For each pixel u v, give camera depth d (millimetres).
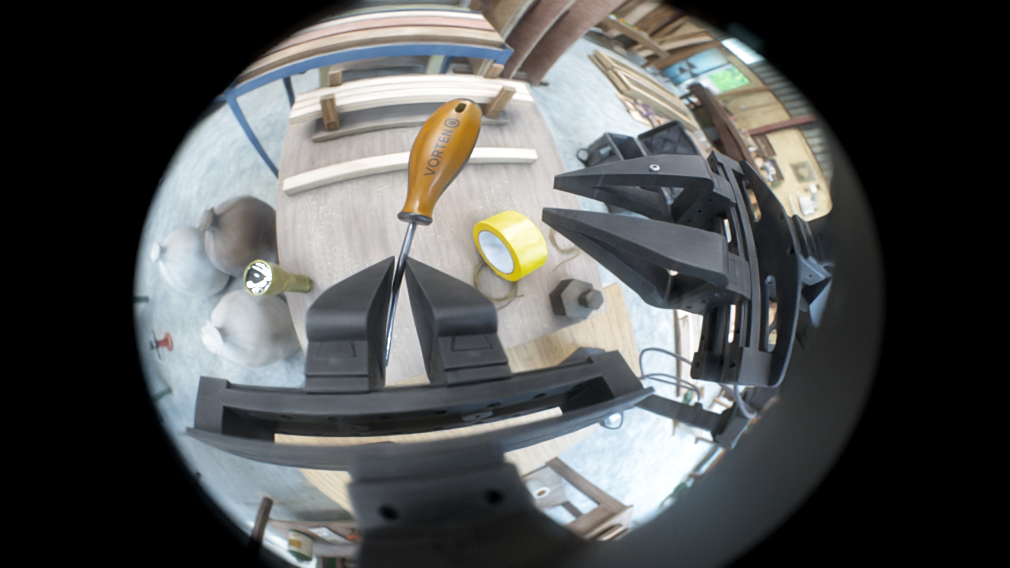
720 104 2208
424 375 478
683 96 2708
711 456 3130
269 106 543
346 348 60
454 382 64
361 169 294
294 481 673
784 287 61
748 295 68
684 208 106
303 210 280
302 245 285
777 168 2320
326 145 279
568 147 1423
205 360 533
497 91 326
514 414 87
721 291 72
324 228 298
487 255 388
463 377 66
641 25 1651
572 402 94
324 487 341
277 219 260
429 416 62
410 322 359
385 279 98
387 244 342
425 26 257
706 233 70
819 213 1869
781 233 63
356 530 593
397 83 250
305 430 54
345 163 281
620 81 1716
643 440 1785
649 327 1710
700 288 81
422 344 103
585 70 1641
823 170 1256
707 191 84
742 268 70
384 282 96
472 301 80
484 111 372
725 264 64
